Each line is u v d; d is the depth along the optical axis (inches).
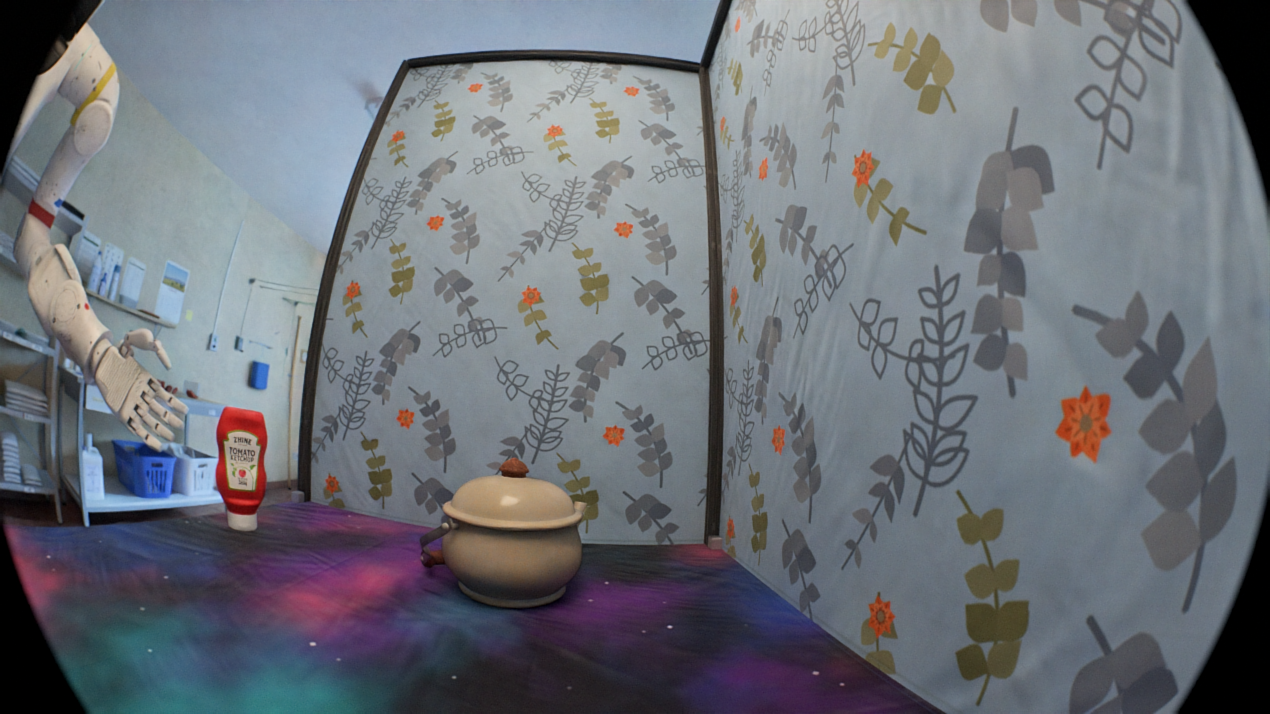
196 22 27.61
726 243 26.31
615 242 27.42
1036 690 2.81
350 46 55.10
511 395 24.78
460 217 26.70
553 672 8.94
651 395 25.67
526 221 27.10
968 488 6.66
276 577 9.77
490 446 24.04
